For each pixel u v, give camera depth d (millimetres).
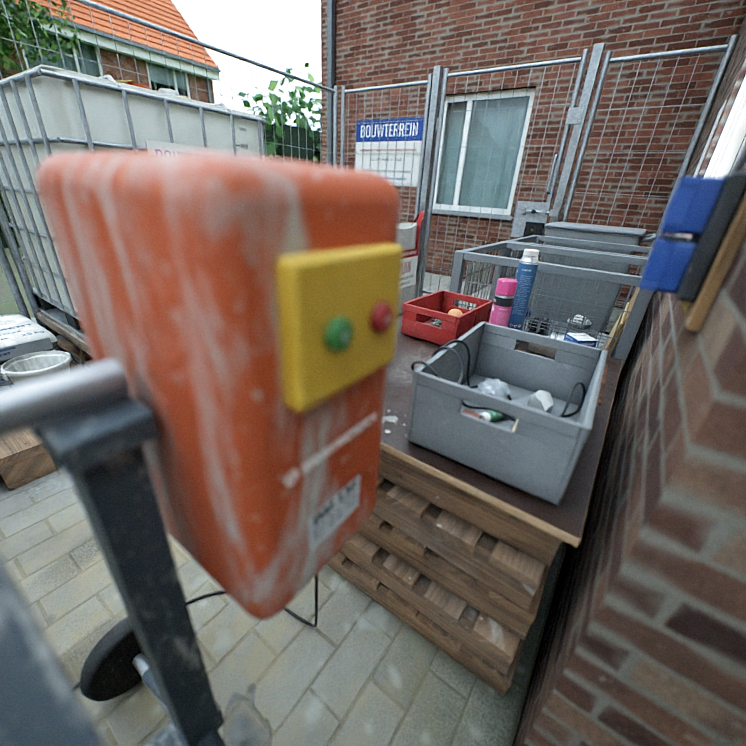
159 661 442
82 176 279
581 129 2607
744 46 1733
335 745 786
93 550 1163
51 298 2019
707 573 396
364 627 1001
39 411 276
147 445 398
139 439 317
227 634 967
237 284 233
